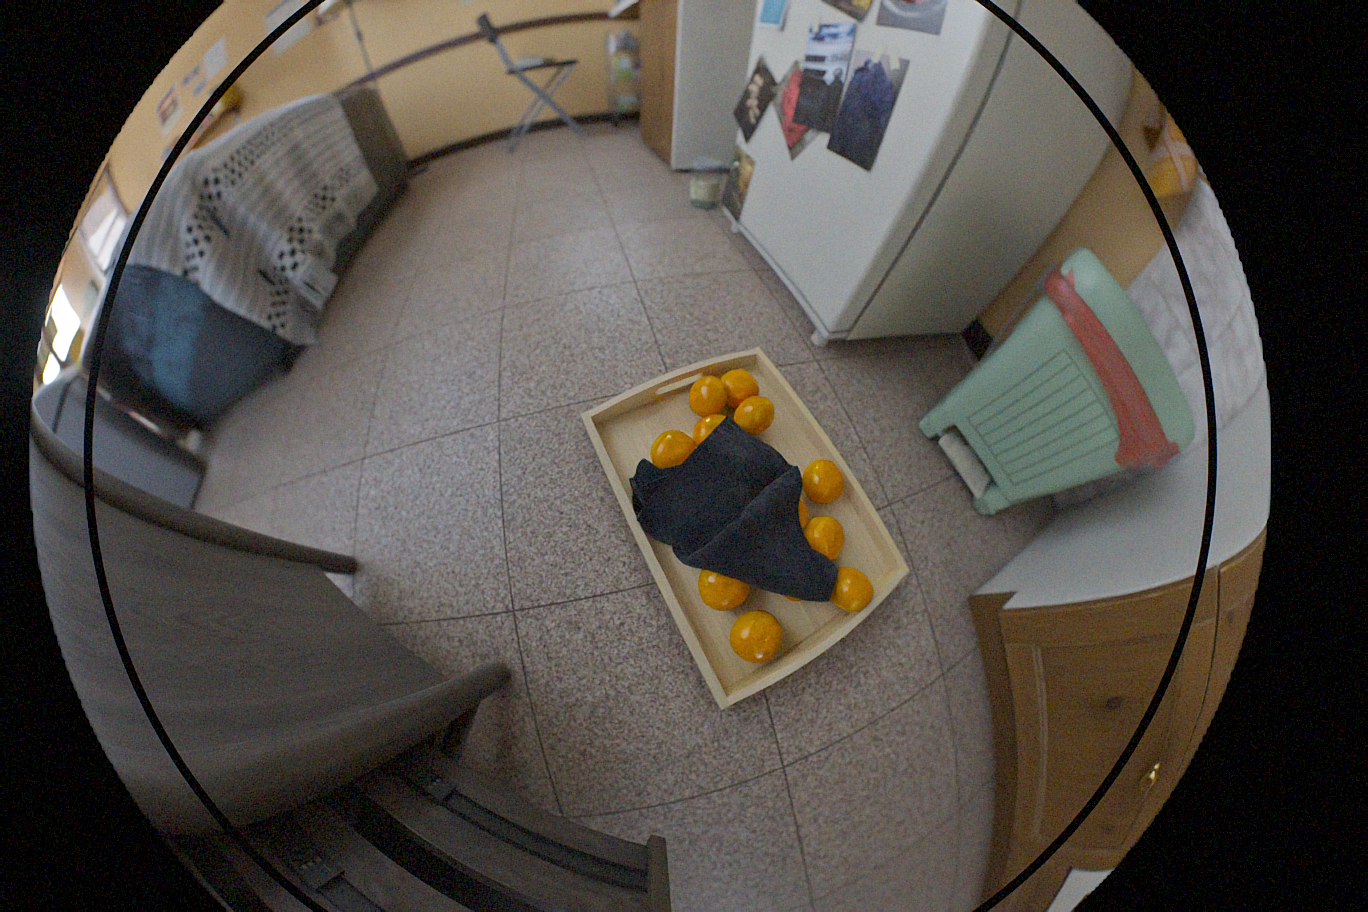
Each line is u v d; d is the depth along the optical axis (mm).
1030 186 188
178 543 99
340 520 414
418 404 511
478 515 428
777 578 321
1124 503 195
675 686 339
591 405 506
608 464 424
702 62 580
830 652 349
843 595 327
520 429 488
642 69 826
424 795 131
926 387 541
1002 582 330
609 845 155
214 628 86
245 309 359
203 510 389
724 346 563
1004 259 343
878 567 387
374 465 459
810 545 365
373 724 124
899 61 144
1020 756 155
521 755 292
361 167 673
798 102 325
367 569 383
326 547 392
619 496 406
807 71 269
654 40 622
